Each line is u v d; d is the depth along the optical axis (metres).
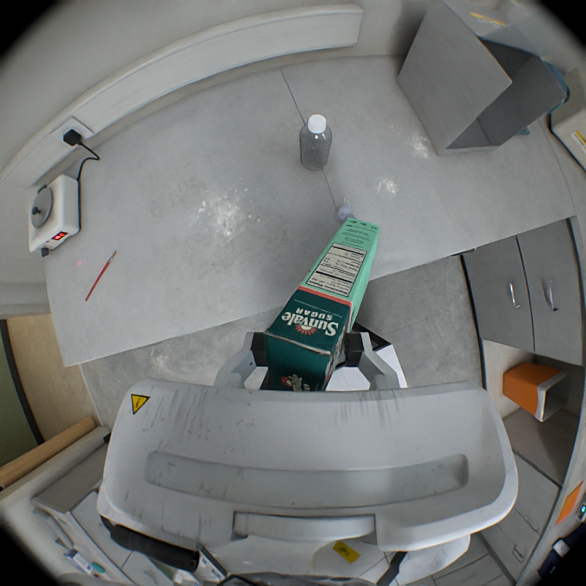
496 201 0.456
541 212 0.452
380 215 0.464
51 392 1.430
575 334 0.544
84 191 0.481
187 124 0.473
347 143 0.465
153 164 0.475
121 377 1.403
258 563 1.396
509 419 1.177
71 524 0.502
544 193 0.450
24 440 1.206
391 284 1.356
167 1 0.202
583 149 0.372
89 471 0.910
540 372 0.995
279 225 0.469
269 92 0.468
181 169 0.474
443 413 0.091
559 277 0.598
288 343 0.121
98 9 0.149
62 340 0.486
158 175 0.475
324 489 0.073
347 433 0.090
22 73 0.158
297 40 0.362
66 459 0.908
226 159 0.471
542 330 0.727
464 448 0.076
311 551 1.382
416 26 0.349
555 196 0.449
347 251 0.189
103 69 0.280
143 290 0.477
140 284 0.477
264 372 1.377
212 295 0.473
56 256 0.485
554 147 0.445
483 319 1.170
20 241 0.642
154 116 0.475
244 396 0.105
